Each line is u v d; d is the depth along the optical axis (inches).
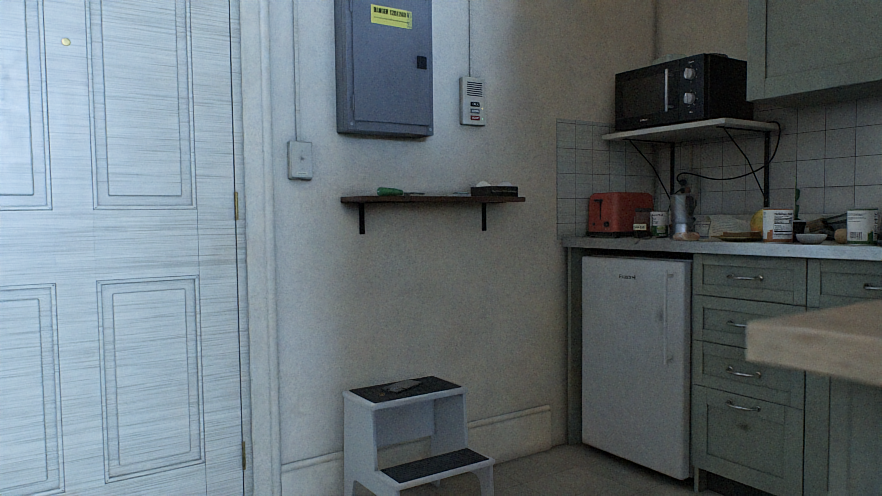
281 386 86.09
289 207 85.72
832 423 25.63
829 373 21.84
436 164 97.99
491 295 104.70
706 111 99.61
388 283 94.29
